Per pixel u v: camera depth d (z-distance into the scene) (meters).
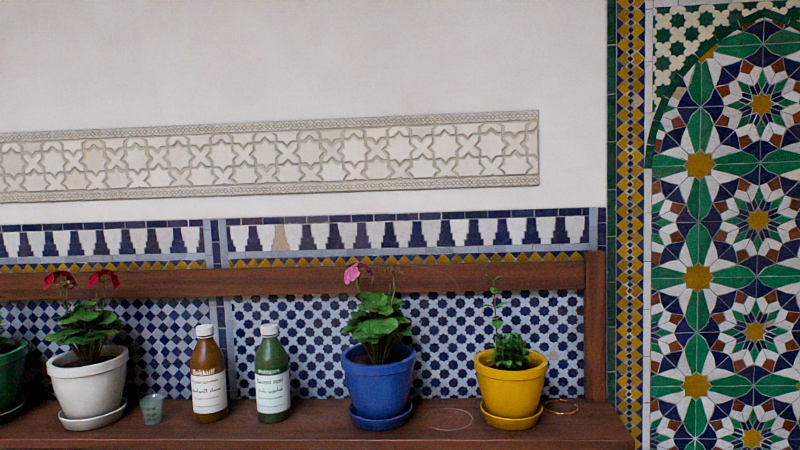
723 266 1.222
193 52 1.264
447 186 1.249
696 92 1.189
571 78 1.208
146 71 1.277
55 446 1.170
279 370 1.195
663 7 1.177
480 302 1.271
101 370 1.190
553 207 1.240
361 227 1.274
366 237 1.275
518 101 1.222
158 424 1.218
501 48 1.213
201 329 1.207
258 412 1.212
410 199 1.262
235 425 1.200
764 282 1.219
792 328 1.225
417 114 1.241
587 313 1.228
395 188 1.259
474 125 1.231
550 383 1.278
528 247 1.250
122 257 1.324
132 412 1.283
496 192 1.246
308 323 1.307
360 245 1.278
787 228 1.204
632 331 1.252
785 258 1.211
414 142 1.245
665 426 1.268
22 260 1.344
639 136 1.207
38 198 1.325
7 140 1.316
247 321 1.317
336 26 1.234
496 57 1.216
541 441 1.091
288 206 1.284
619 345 1.257
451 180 1.247
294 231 1.286
